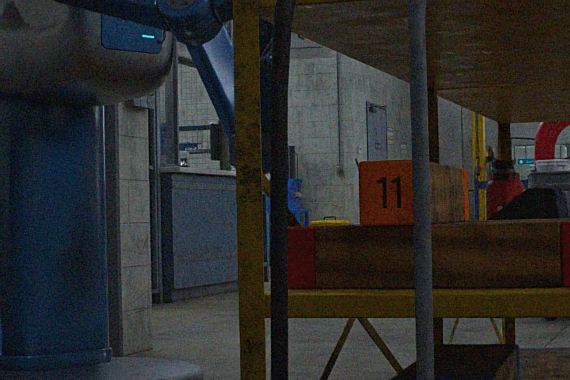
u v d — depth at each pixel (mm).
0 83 2802
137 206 5924
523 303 1589
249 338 1687
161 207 9414
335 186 15859
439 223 1856
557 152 17258
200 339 6476
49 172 2899
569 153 17605
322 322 7380
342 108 15860
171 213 9390
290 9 1549
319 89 15952
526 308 1588
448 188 1924
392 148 17884
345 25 1876
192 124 16439
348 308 1655
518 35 2014
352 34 1971
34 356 2852
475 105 3317
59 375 2755
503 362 1852
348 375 4882
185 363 2962
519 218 2482
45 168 2892
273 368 1490
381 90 17361
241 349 1689
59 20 2716
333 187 15867
